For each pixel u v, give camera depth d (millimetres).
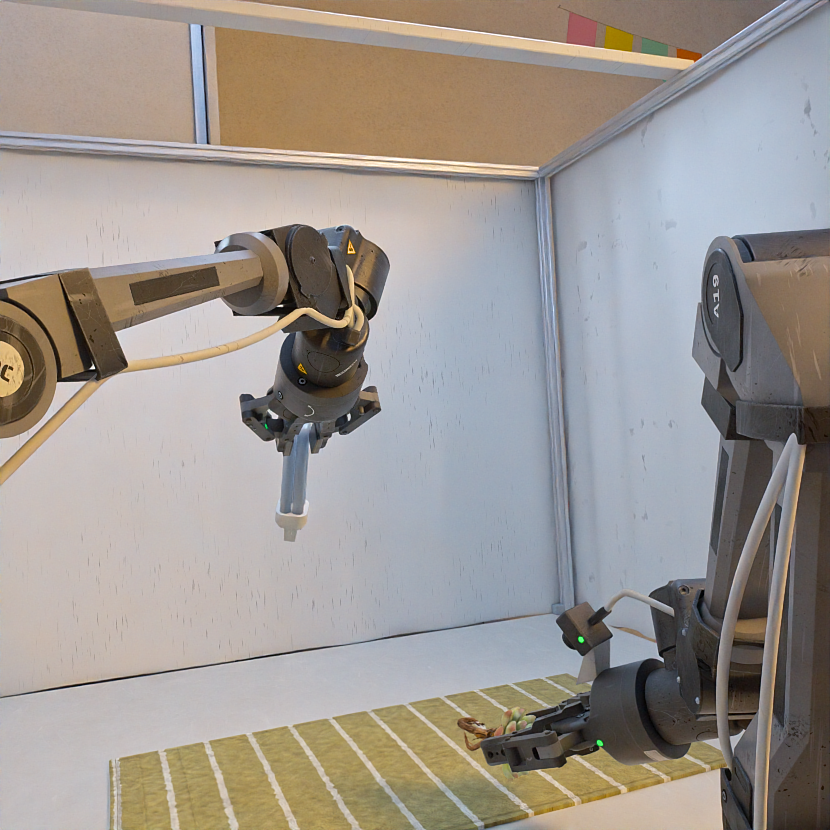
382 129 2139
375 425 1401
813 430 332
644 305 1274
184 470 1283
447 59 2213
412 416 1423
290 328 598
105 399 1248
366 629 1369
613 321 1352
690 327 1164
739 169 1062
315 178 1375
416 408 1425
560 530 1483
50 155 1233
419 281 1436
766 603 492
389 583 1399
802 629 362
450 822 717
